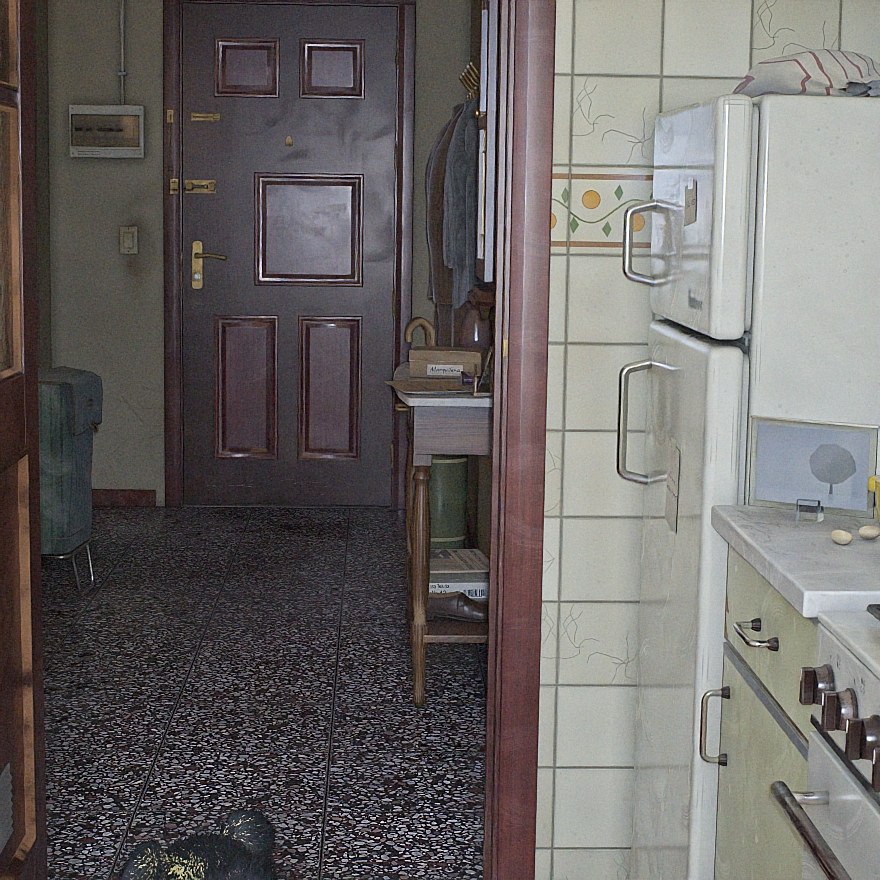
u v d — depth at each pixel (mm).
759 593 2193
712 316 2384
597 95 2895
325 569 6047
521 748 3041
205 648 4970
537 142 2896
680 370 2608
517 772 3047
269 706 4418
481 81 3894
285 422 7186
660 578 2768
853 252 2373
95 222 7041
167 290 7077
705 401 2409
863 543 2131
